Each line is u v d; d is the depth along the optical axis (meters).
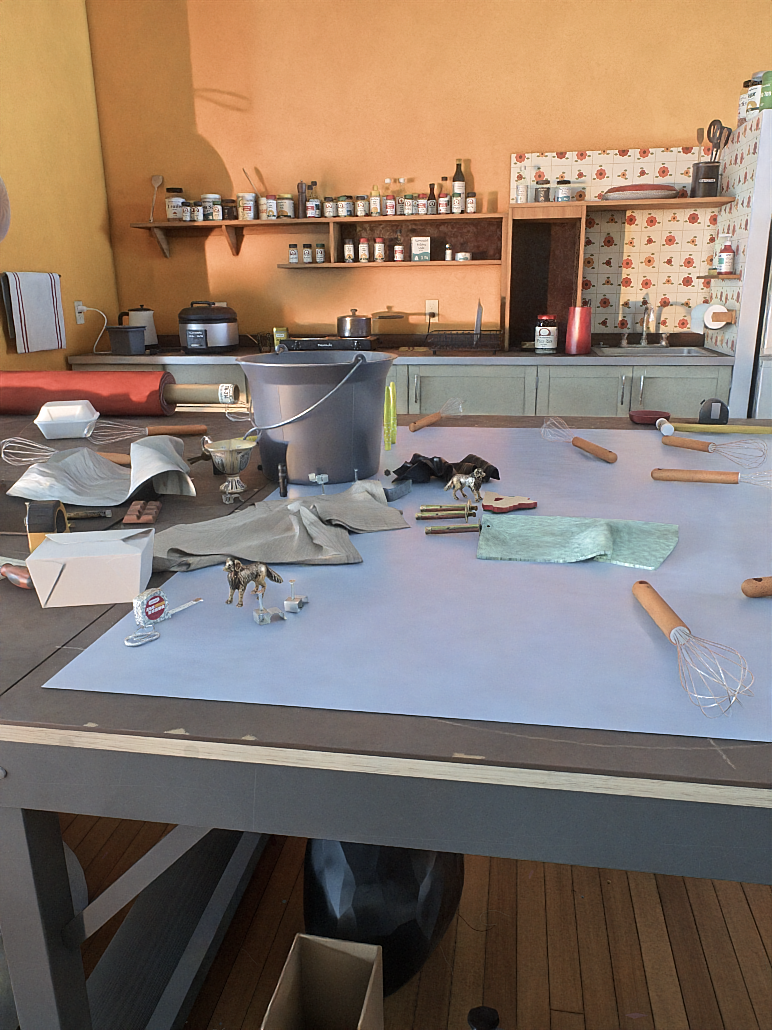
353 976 1.142
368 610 0.887
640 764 0.599
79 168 4.007
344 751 0.627
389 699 0.695
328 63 3.903
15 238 3.519
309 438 1.417
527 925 1.541
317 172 4.062
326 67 3.910
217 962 1.466
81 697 0.709
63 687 0.724
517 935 1.518
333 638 0.818
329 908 1.337
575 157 3.834
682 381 3.508
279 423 1.410
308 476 1.445
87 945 1.508
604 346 3.926
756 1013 1.349
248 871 1.385
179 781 0.671
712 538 1.121
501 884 1.647
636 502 1.310
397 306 4.194
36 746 0.685
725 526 1.175
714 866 0.609
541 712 0.671
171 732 0.651
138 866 0.742
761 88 3.178
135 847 1.772
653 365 3.504
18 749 0.689
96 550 0.907
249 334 4.357
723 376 3.468
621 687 0.711
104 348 4.310
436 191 3.995
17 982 0.782
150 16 3.974
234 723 0.664
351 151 4.005
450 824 0.638
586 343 3.619
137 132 4.151
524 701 0.689
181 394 2.239
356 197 3.901
